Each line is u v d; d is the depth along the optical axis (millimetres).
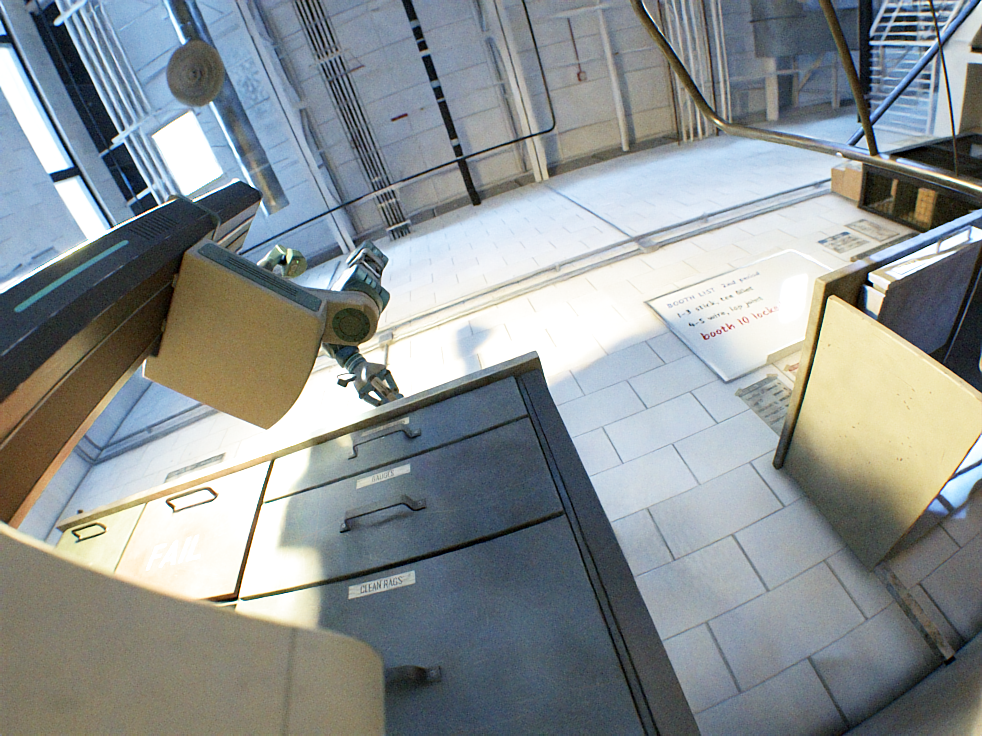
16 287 276
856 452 783
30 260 2514
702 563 1032
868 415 722
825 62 4976
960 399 478
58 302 306
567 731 357
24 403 259
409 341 2589
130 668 116
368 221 5528
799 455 1027
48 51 2736
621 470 1382
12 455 255
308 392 2480
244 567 681
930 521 787
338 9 3916
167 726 109
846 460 825
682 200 3140
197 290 577
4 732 66
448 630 493
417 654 475
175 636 139
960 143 2015
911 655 611
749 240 2328
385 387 985
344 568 616
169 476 2205
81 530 907
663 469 1326
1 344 234
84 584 126
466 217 4486
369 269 992
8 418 238
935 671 543
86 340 348
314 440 906
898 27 3521
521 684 413
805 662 724
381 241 4850
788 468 1099
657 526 1175
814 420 924
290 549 676
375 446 840
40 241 2644
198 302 589
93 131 3474
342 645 191
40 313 283
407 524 657
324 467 833
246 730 128
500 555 565
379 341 2616
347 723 159
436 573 569
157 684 119
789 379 1424
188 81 2813
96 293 357
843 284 752
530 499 628
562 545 548
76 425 385
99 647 113
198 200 665
